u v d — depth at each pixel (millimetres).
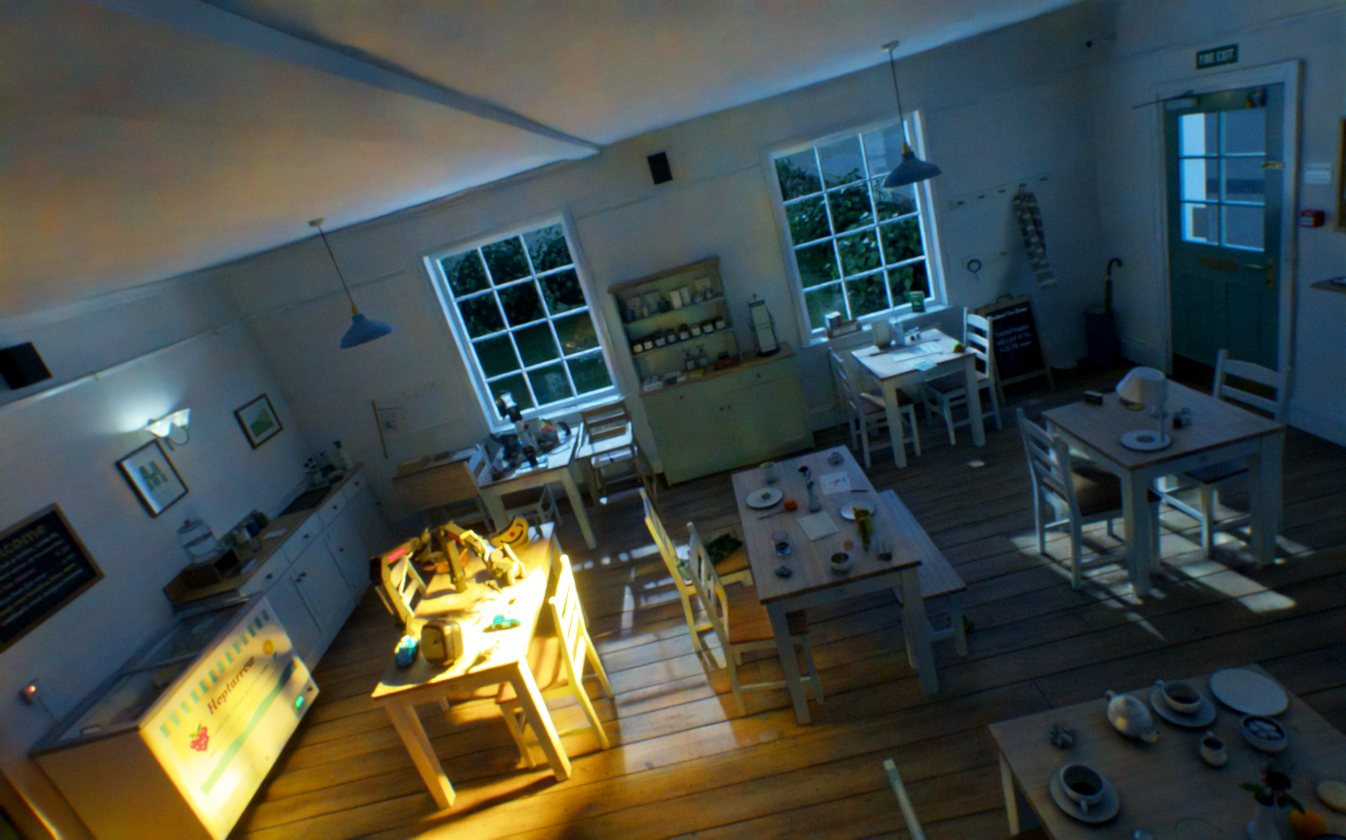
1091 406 3485
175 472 4351
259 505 5074
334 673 4480
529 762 3235
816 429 5878
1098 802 1642
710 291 5334
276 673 3922
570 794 3046
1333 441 3806
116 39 516
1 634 3151
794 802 2704
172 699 3223
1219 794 1618
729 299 5512
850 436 5598
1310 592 2933
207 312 5077
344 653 4676
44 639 3337
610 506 5647
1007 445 4765
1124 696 1801
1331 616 2797
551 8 919
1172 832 1571
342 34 766
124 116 744
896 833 2475
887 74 4963
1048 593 3357
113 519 3868
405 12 757
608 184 5200
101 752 3073
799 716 3026
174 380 4586
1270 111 3658
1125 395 2951
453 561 3439
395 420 5766
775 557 3045
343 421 5799
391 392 5703
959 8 2543
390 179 2582
